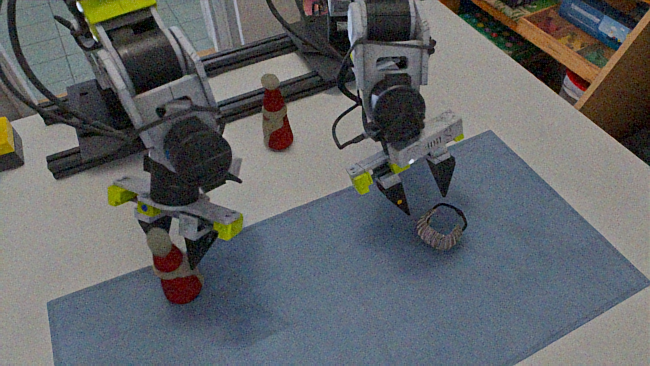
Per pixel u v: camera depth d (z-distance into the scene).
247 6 2.100
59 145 0.805
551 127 0.818
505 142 0.796
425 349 0.573
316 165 0.768
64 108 0.445
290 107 0.860
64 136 0.819
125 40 0.452
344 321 0.597
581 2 1.594
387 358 0.565
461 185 0.735
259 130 0.823
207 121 0.480
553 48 1.613
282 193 0.732
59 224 0.700
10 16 0.430
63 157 0.752
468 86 0.892
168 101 0.451
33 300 0.622
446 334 0.584
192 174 0.445
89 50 0.614
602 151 0.780
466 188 0.731
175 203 0.519
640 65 1.231
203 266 0.650
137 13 0.461
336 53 0.549
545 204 0.711
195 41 2.463
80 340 0.585
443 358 0.566
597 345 0.574
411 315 0.601
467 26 1.022
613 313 0.600
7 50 2.431
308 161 0.774
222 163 0.457
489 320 0.595
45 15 2.643
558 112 0.842
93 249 0.671
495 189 0.731
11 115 2.060
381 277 0.635
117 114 0.780
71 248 0.673
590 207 0.707
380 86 0.513
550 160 0.769
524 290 0.621
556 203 0.711
